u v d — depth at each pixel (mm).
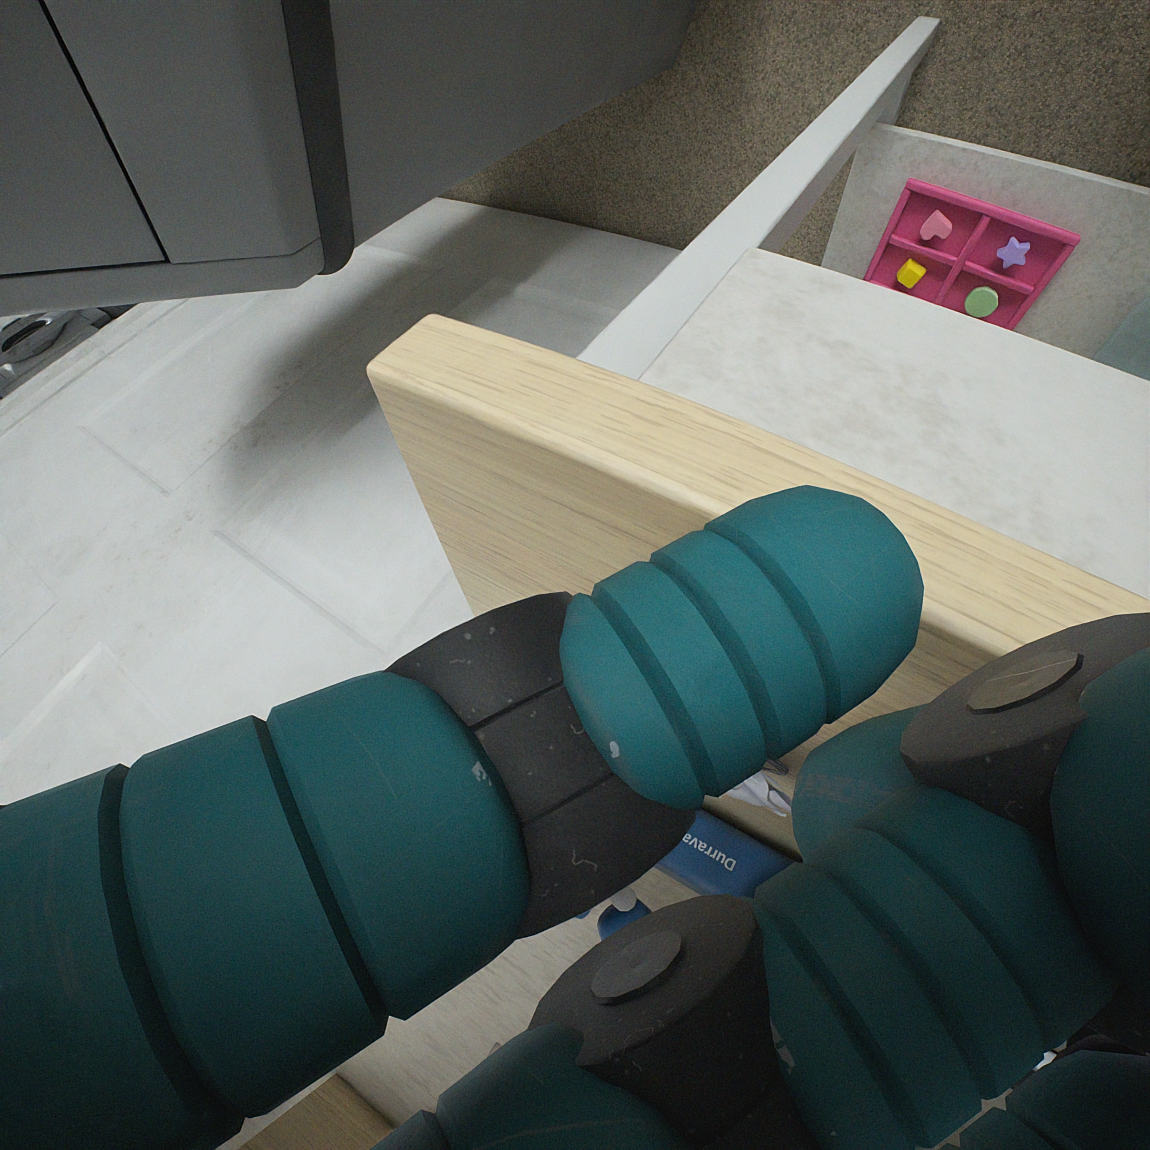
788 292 157
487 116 395
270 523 578
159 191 259
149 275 303
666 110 678
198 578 543
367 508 579
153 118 226
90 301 306
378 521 569
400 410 136
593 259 828
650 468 106
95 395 742
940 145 424
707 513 101
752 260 168
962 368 136
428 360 128
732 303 155
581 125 758
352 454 625
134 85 211
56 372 816
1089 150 467
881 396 131
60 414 725
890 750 63
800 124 606
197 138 242
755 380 136
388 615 512
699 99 645
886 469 118
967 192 439
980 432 123
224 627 509
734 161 686
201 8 194
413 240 908
